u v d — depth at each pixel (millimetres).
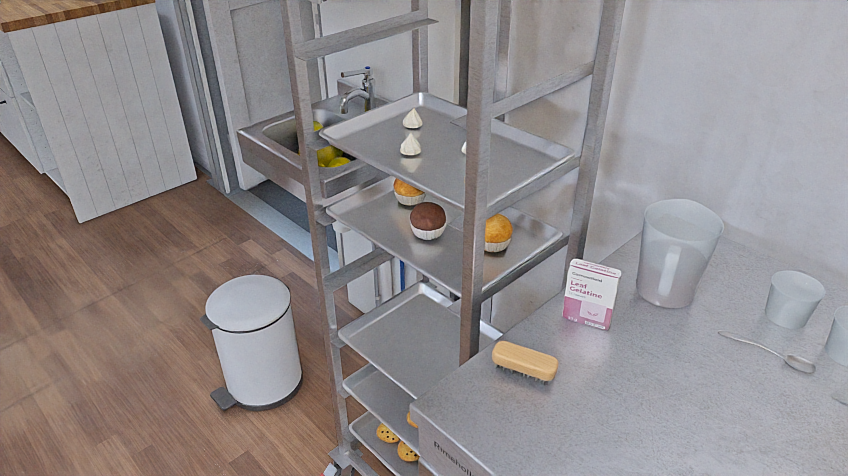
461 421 874
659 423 869
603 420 874
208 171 3339
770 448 835
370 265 1459
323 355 2249
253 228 2906
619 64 1358
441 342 1492
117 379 2163
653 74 1310
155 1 2764
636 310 1058
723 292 1094
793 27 1095
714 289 1101
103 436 1972
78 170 2841
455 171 1117
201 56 2766
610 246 1577
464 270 1001
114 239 2841
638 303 1072
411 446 1430
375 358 1452
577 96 1471
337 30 1834
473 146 872
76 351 2273
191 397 2097
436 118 1298
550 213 1680
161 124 3022
